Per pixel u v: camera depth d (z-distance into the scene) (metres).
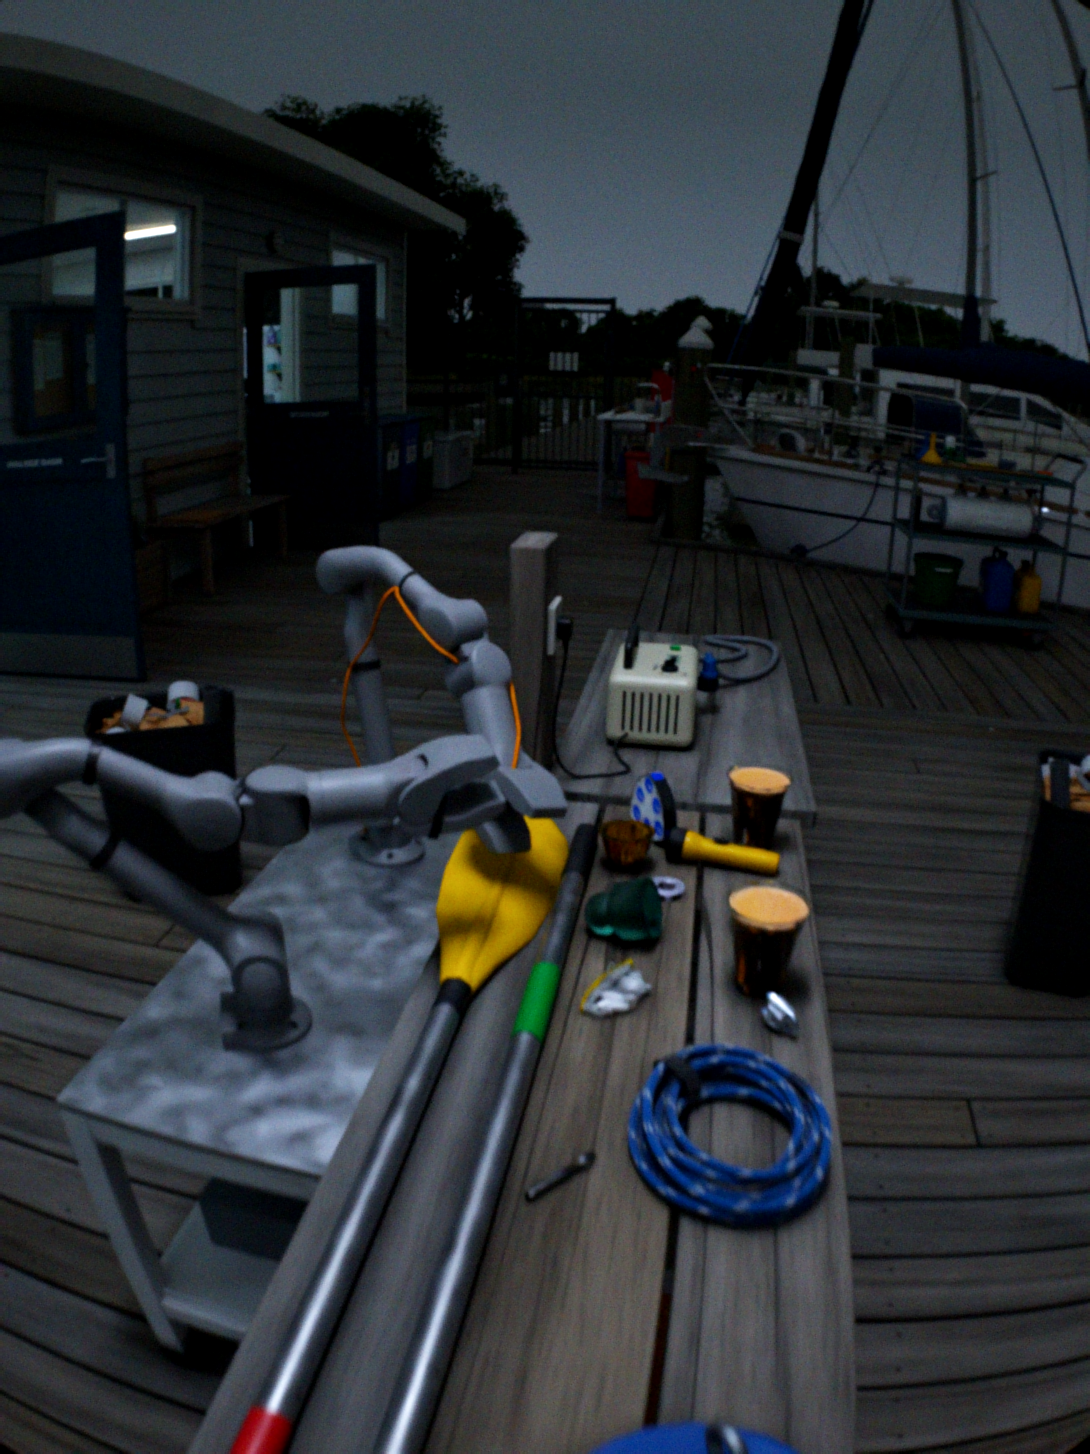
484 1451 0.552
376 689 1.461
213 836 0.989
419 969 1.252
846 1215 0.774
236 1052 1.074
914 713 3.987
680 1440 0.522
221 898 2.502
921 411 11.688
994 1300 1.296
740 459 7.384
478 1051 0.997
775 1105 0.892
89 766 0.937
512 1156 0.854
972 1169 1.608
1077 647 5.129
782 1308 0.680
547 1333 0.663
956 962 2.269
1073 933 2.040
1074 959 2.060
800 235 6.846
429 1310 0.650
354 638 1.438
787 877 1.356
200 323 5.990
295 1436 0.548
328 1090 1.024
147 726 2.358
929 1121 1.744
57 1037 1.907
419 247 49.087
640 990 1.091
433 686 4.171
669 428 7.488
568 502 9.602
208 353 6.181
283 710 3.861
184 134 5.007
